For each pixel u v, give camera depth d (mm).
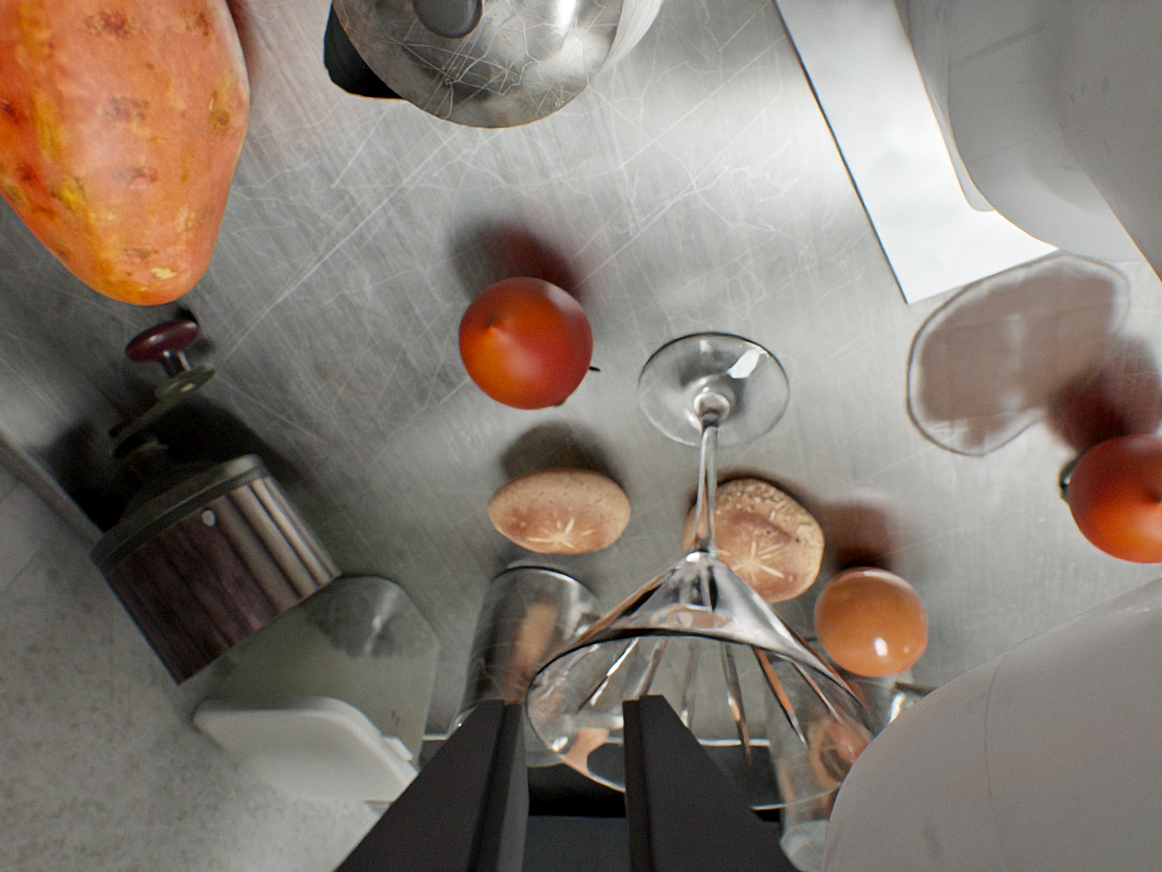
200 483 417
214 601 404
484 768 79
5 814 408
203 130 273
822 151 308
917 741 117
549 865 708
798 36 266
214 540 410
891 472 413
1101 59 162
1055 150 202
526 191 338
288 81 322
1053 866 89
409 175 342
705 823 70
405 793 76
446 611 566
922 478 412
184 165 272
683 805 72
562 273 363
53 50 239
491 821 74
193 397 457
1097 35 165
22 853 413
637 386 401
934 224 302
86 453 453
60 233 272
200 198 285
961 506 421
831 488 427
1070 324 340
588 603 511
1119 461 334
